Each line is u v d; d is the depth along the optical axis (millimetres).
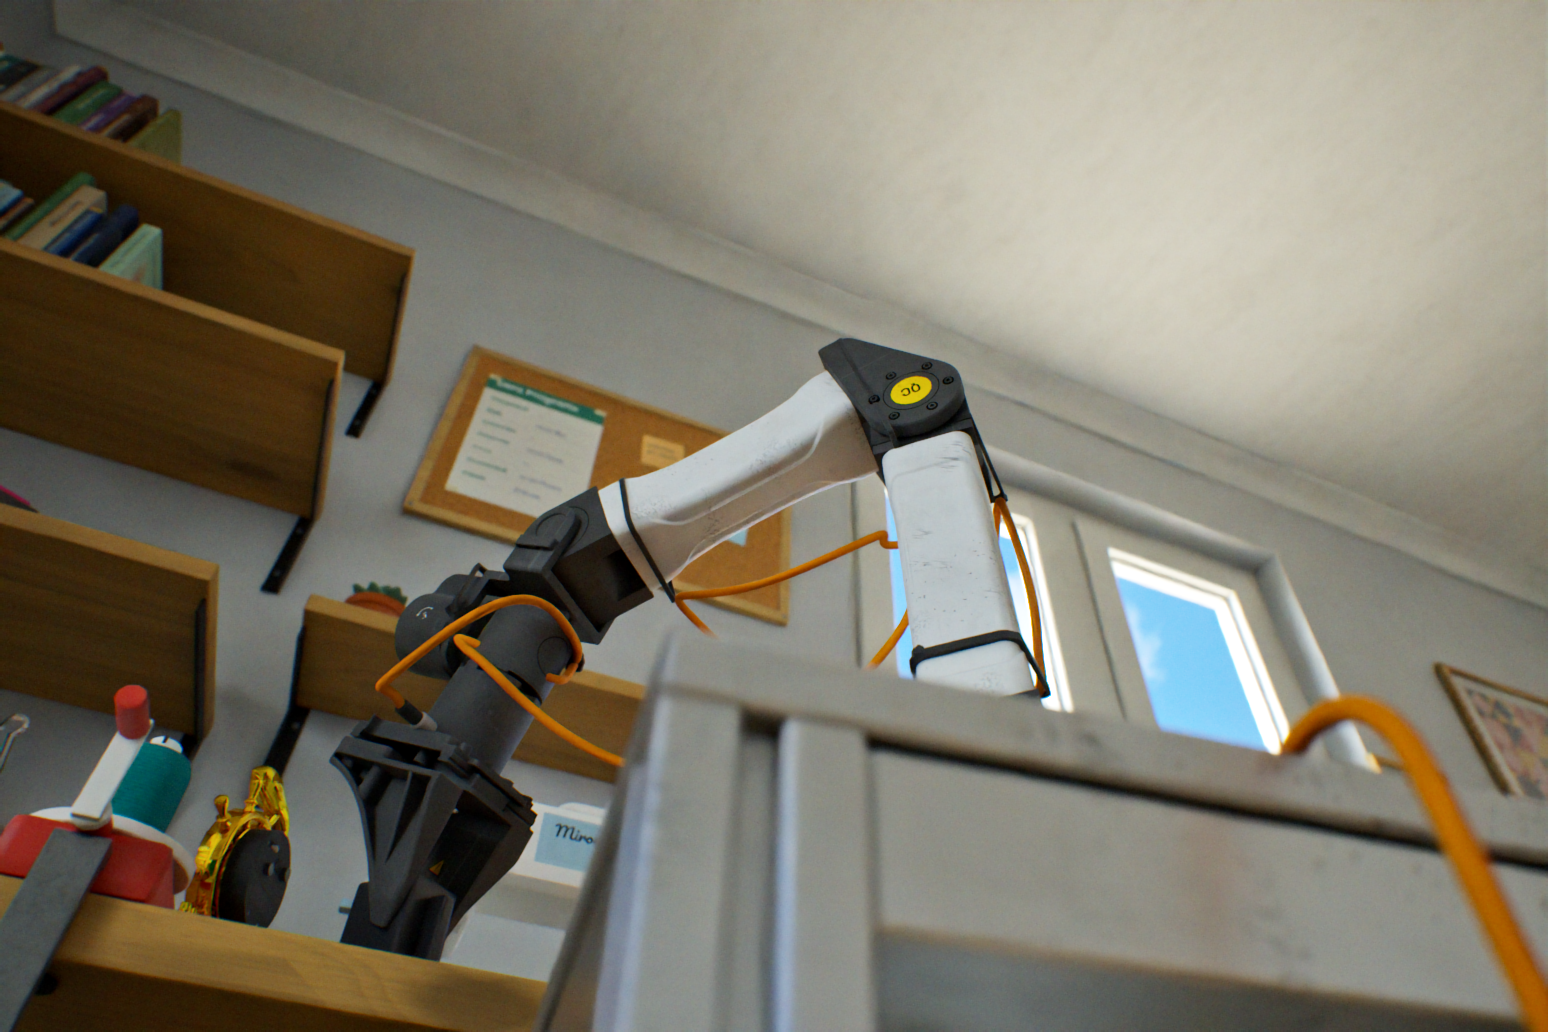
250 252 1461
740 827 173
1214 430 2596
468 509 1508
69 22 1892
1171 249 2242
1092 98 2014
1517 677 2568
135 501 1298
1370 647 2359
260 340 1184
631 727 1216
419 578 1402
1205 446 2607
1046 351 2439
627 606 684
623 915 157
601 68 1993
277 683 1213
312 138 2005
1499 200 2142
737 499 664
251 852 594
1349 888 197
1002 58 1964
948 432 599
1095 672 2003
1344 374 2466
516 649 615
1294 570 2460
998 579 522
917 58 1968
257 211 1415
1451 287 2291
